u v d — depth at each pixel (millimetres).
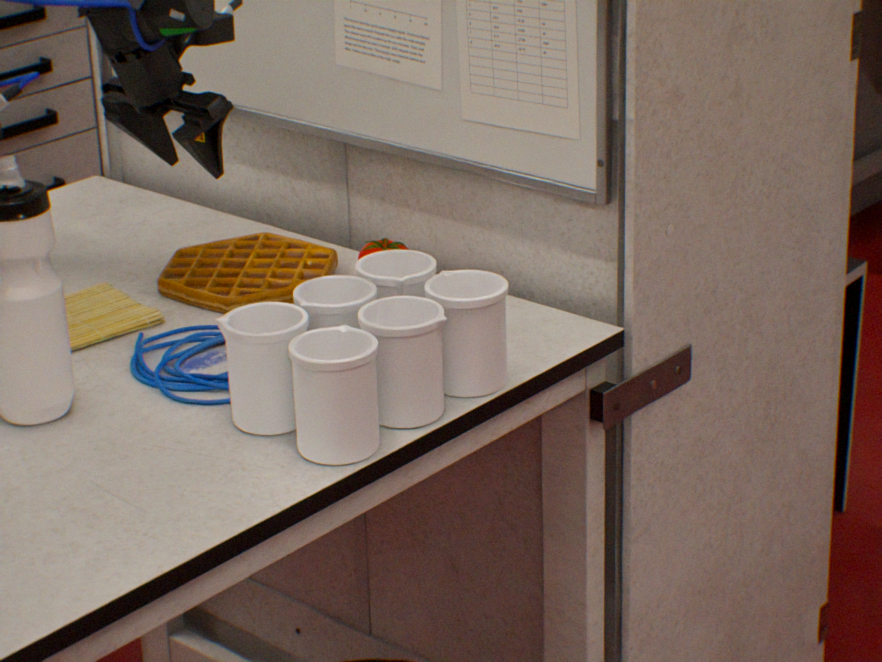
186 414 1683
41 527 1498
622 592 1966
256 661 2459
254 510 1514
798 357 2116
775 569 2198
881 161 4256
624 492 1919
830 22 1992
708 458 2016
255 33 2062
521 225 1913
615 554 1955
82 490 1554
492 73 1851
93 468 1591
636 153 1775
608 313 1873
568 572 1943
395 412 1633
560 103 1806
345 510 1608
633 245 1809
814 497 2230
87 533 1487
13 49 3887
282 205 2147
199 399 1699
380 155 2016
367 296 1668
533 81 1820
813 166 2038
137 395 1723
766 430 2100
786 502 2178
